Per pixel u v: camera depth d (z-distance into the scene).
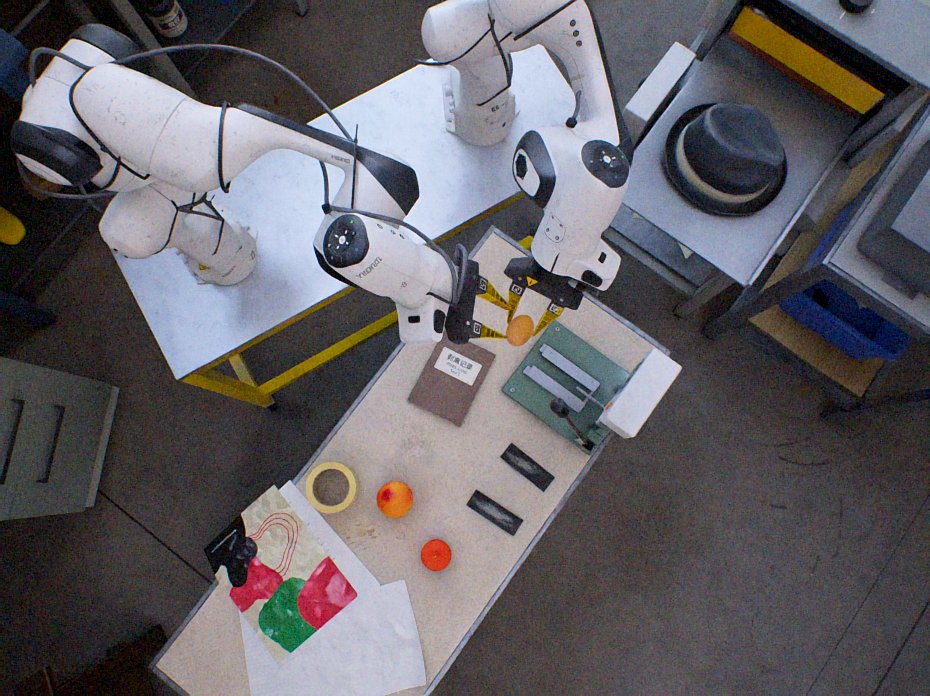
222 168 0.796
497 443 1.387
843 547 2.084
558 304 1.005
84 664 2.023
